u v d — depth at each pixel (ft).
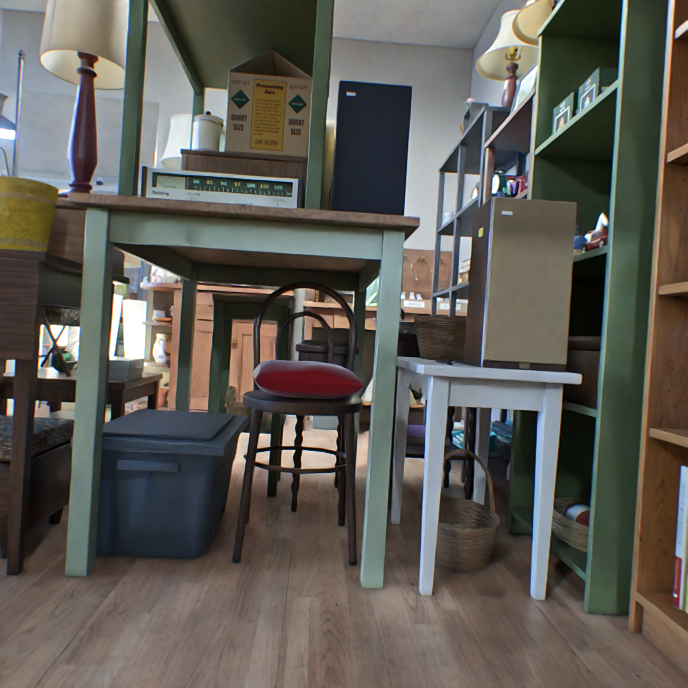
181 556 4.665
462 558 4.747
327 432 11.339
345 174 4.895
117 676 3.059
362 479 7.700
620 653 3.613
